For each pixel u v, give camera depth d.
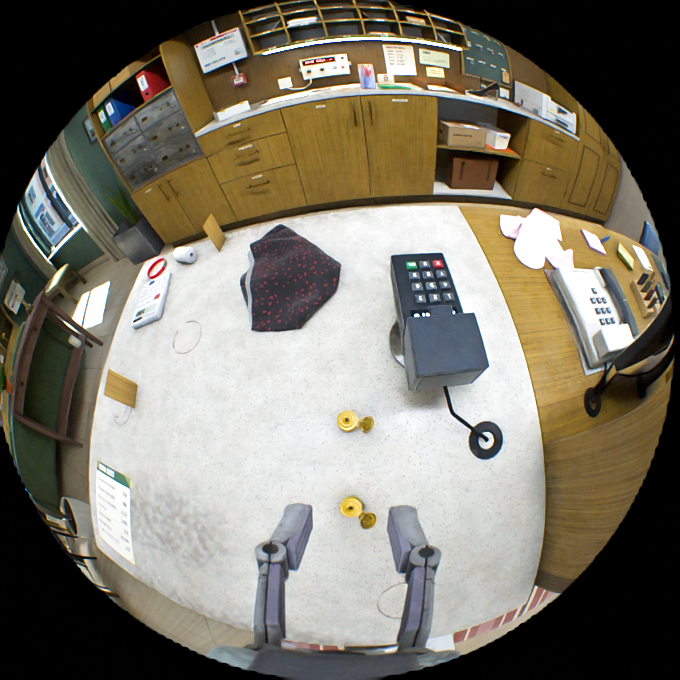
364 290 0.438
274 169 1.398
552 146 0.924
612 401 0.251
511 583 0.170
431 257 0.347
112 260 2.171
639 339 0.141
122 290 1.886
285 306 0.445
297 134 1.185
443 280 0.325
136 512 0.301
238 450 0.344
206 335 0.451
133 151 1.035
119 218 1.887
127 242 1.755
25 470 0.467
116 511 0.299
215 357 0.425
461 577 0.205
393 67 0.966
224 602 0.218
